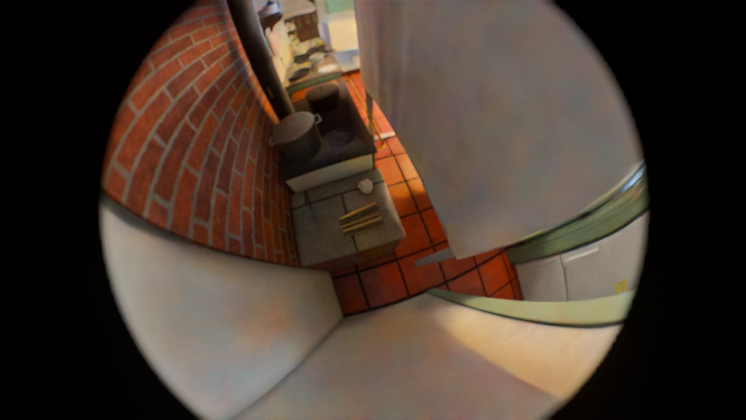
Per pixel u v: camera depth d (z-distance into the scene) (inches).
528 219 9.24
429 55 12.45
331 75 49.48
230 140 17.62
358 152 35.75
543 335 6.13
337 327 38.87
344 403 7.65
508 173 10.52
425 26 9.64
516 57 4.63
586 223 17.86
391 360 15.47
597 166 2.63
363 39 24.82
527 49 3.47
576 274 20.63
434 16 7.73
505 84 6.88
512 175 10.10
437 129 18.57
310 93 38.24
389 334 25.46
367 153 35.69
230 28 9.19
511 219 11.04
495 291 50.66
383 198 38.40
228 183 16.64
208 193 12.52
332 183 40.36
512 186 10.28
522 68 4.85
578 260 20.61
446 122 16.03
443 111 15.78
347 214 36.76
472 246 18.21
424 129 21.87
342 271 57.14
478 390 5.17
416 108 20.74
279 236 28.23
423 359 13.50
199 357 3.94
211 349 5.88
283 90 28.64
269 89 25.76
